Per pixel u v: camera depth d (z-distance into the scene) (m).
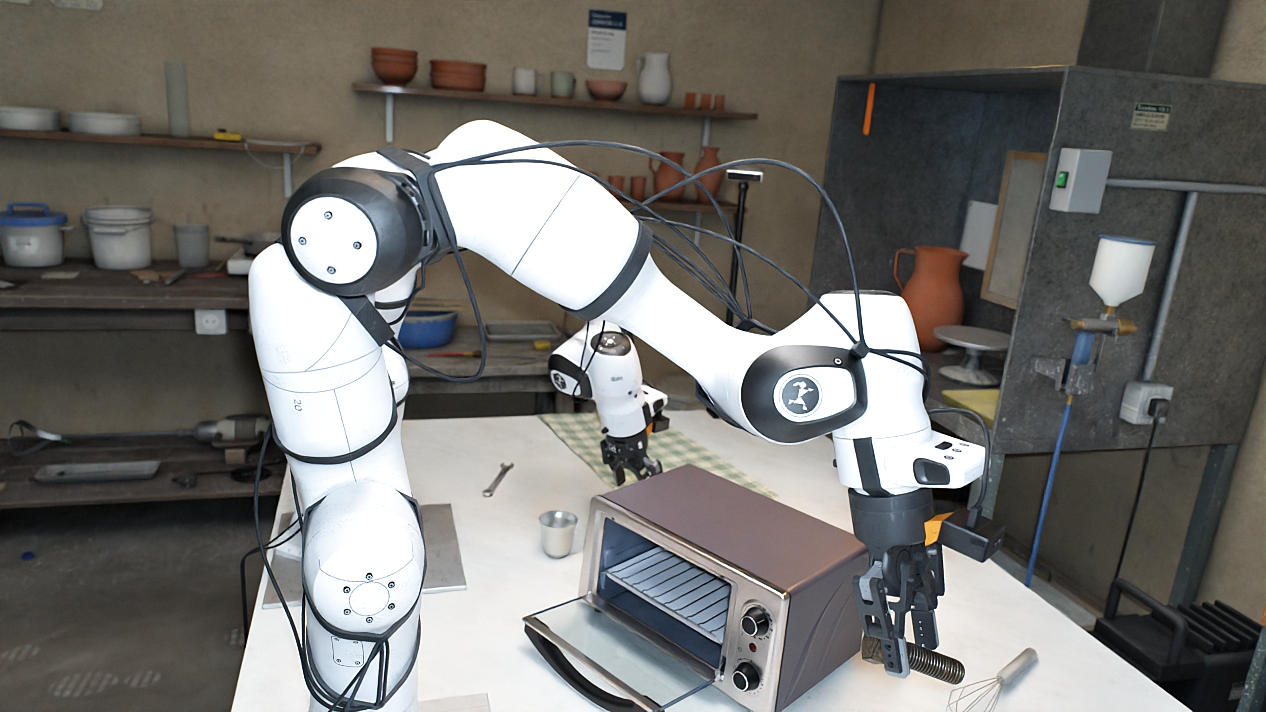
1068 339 1.799
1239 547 2.047
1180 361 1.899
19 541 2.776
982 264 2.585
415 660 0.876
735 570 1.124
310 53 3.011
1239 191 1.782
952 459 0.718
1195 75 2.089
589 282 0.705
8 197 2.895
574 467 1.888
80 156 2.916
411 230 0.666
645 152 0.718
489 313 3.445
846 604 1.203
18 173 2.883
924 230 2.653
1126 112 1.678
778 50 3.454
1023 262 2.402
